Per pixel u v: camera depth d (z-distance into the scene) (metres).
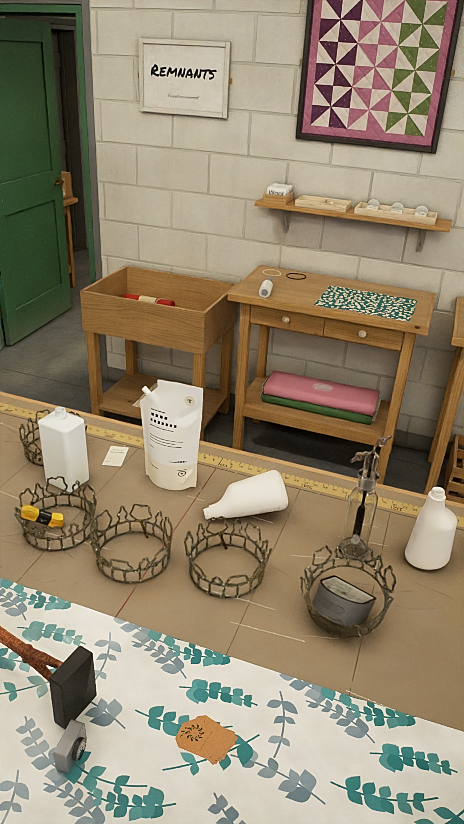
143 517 1.431
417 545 1.302
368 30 2.527
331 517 1.467
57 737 0.958
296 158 2.886
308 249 3.078
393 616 1.212
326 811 0.881
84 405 3.628
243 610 1.207
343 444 3.411
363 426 3.006
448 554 1.311
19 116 3.856
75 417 1.448
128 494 1.502
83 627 1.148
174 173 3.123
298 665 1.103
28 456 1.592
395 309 2.714
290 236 3.075
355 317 2.641
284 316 2.786
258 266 3.209
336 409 3.046
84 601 1.204
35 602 1.193
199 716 1.003
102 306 3.061
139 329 3.051
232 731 0.984
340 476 1.613
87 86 3.057
